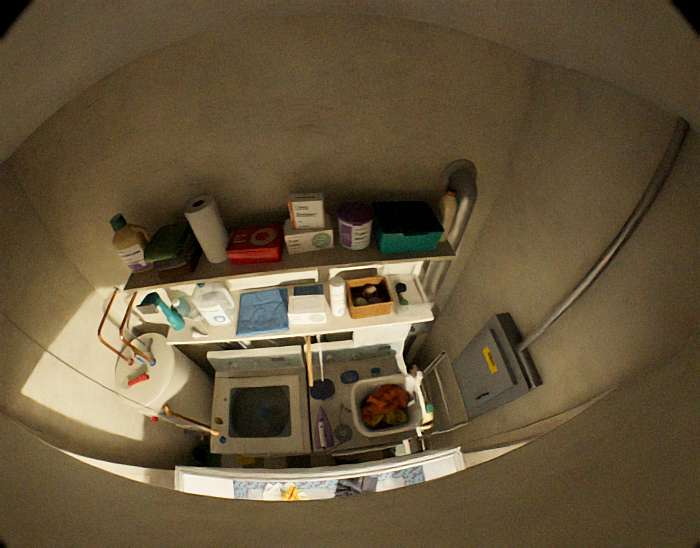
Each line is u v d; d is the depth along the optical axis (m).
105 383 0.971
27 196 0.432
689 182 0.155
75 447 0.560
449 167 0.837
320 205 0.744
